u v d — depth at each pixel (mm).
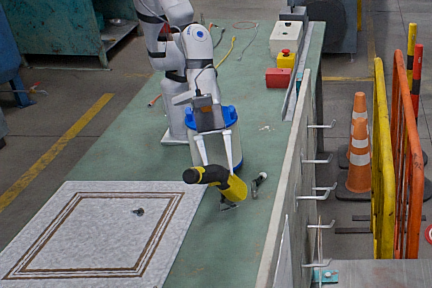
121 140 1778
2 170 3055
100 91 3975
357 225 2738
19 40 4179
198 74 1246
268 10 5908
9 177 2999
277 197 665
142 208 1437
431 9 6188
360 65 4626
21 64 4278
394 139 2370
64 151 3247
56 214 1432
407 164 1834
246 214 1463
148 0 1462
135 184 1559
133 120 1899
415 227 1557
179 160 1686
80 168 1628
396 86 2385
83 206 1464
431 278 1279
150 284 1226
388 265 1311
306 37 2719
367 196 2924
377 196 2191
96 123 3558
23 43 4192
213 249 1338
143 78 4207
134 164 1657
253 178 1614
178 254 1319
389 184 1399
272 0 6254
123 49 4716
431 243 2627
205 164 1338
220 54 2479
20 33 4151
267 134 1850
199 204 1494
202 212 1464
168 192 1531
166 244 1343
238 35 2714
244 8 5933
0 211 2745
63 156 3199
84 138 3386
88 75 4211
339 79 4346
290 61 2299
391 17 5865
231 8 5912
